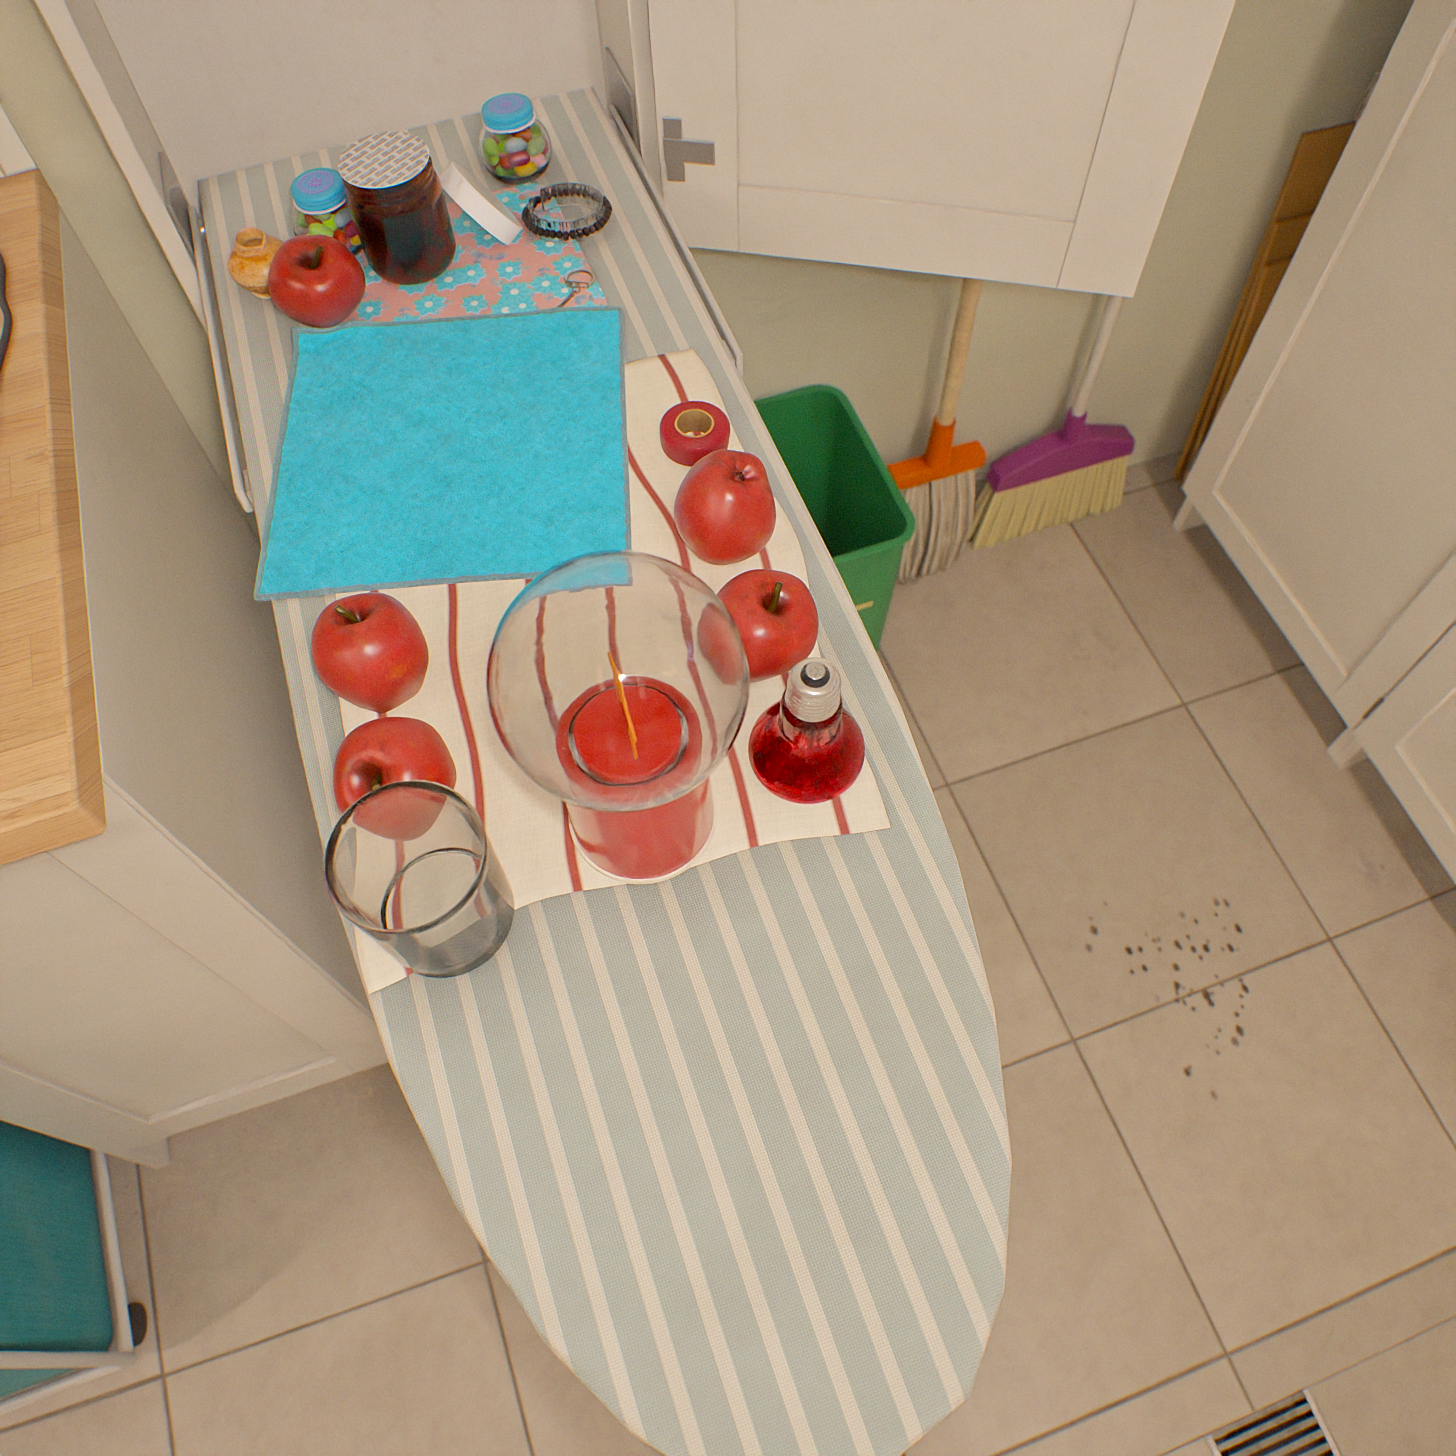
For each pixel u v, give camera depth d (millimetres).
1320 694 1740
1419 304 1260
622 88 981
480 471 777
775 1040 592
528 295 861
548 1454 1278
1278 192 1509
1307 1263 1358
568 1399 1304
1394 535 1410
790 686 581
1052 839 1632
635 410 804
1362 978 1526
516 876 637
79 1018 1006
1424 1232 1371
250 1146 1445
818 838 646
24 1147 1209
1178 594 1833
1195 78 835
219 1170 1431
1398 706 1485
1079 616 1816
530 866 640
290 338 848
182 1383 1315
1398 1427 1270
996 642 1794
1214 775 1677
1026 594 1838
